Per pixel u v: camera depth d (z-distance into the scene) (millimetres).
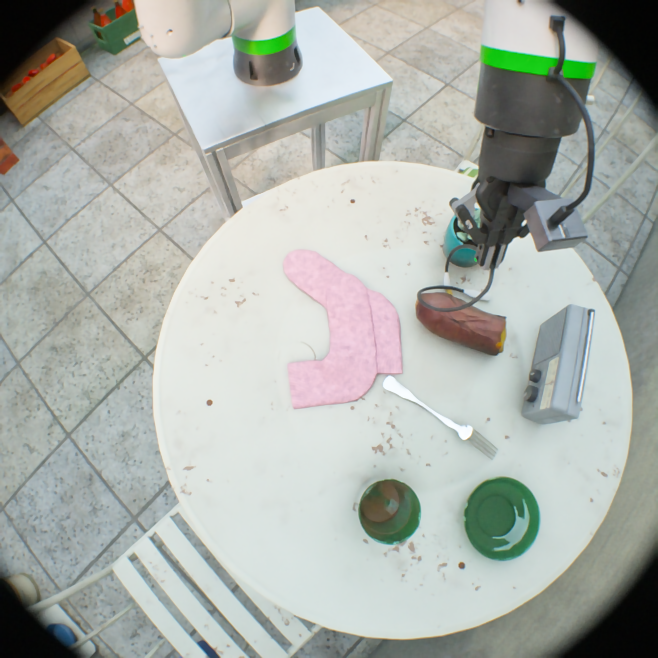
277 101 685
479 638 679
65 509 1119
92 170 1583
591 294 566
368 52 1817
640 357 926
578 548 443
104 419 1217
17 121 1743
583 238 290
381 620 426
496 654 596
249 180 1535
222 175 738
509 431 501
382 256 592
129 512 1122
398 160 1559
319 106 685
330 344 534
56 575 1046
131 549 701
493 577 439
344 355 509
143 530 1104
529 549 448
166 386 528
